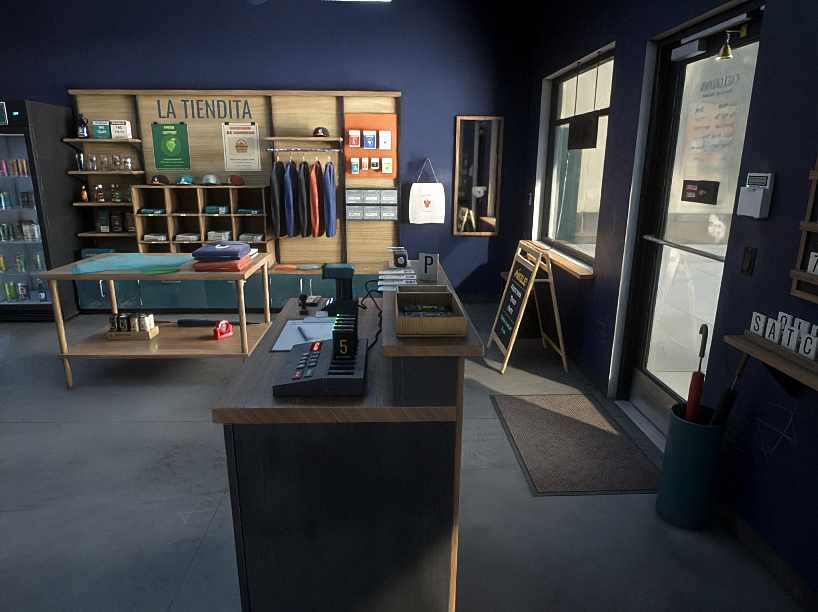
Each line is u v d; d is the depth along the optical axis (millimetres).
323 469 1148
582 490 2448
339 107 5170
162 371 3816
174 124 5146
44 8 4843
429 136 5289
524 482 2518
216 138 5199
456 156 5329
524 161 5390
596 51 3600
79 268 3417
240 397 1153
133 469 2592
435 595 1250
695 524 2183
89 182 5260
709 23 2404
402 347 1060
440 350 1065
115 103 5075
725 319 2219
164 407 3255
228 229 5439
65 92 5043
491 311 5447
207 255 3307
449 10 4991
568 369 3918
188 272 3336
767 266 1968
